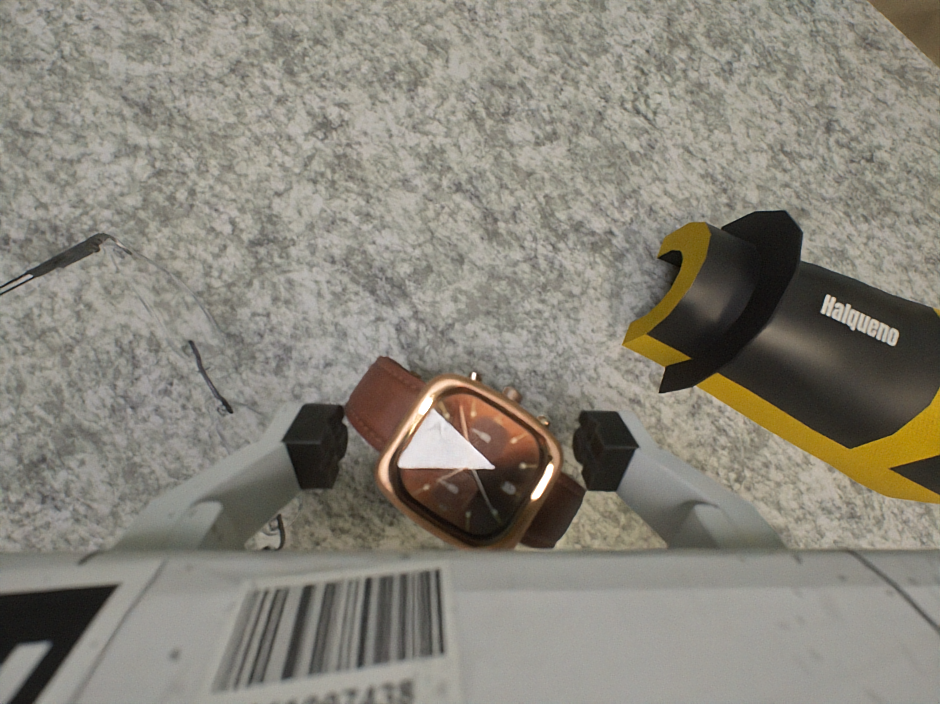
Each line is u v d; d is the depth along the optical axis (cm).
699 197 17.2
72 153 15.3
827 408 13.6
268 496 7.9
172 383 14.8
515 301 16.1
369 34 16.7
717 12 18.1
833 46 18.4
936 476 13.6
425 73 16.7
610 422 9.3
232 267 15.3
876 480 15.5
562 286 16.3
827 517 16.3
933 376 12.6
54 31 15.6
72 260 12.4
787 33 18.3
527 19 17.3
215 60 16.0
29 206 15.0
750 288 12.7
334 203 15.9
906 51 18.7
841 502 16.4
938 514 16.7
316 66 16.4
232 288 15.3
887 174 18.0
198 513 6.2
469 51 16.9
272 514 8.2
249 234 15.5
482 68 16.9
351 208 15.9
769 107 17.8
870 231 17.6
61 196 15.1
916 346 12.8
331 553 5.1
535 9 17.4
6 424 14.2
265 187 15.7
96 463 14.3
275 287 15.4
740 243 13.5
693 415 16.2
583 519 15.5
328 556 5.0
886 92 18.4
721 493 7.3
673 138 17.3
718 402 16.4
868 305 12.9
